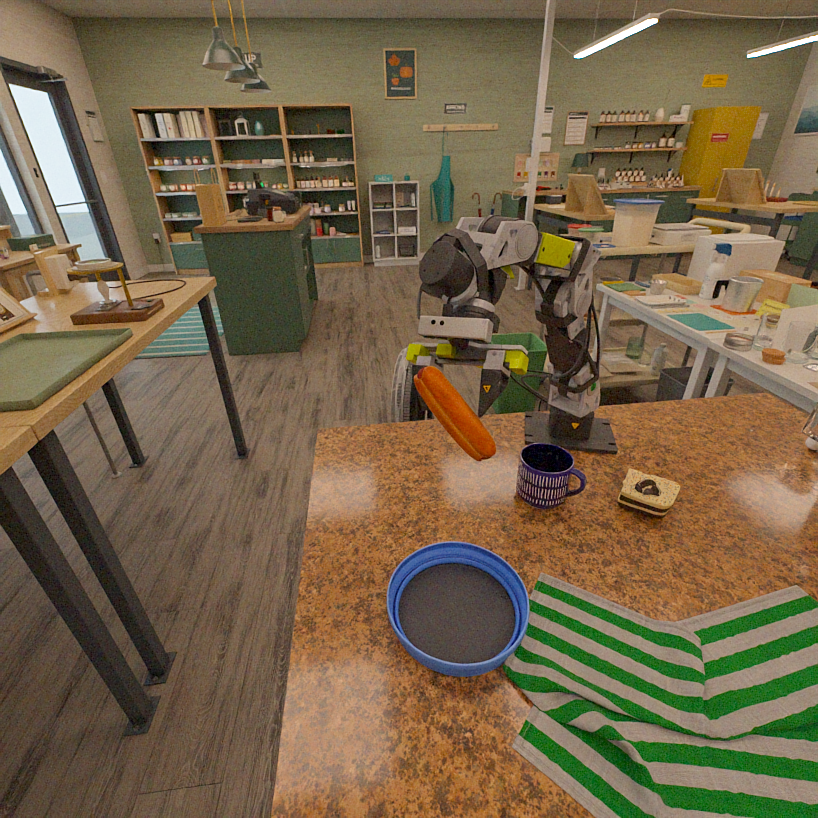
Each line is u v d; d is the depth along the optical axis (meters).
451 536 0.684
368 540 0.681
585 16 5.240
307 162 5.441
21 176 4.022
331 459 0.871
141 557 1.614
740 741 0.435
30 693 1.201
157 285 1.700
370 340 3.555
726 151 5.793
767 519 0.701
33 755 1.073
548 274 0.729
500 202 6.211
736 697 0.464
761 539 0.665
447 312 0.546
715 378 1.410
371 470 0.837
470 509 0.737
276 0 4.484
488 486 0.788
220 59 2.570
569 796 0.402
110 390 1.926
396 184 5.945
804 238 5.410
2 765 1.056
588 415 0.869
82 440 2.328
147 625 1.163
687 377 2.285
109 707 1.165
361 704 0.474
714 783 0.407
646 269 5.584
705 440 0.900
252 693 1.188
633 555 0.644
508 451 0.881
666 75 5.675
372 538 0.685
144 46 4.983
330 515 0.732
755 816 0.386
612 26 5.362
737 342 1.296
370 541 0.679
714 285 1.747
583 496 0.759
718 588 0.591
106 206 5.215
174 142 5.444
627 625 0.546
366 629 0.551
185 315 4.266
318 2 4.569
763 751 0.427
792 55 5.719
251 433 2.351
